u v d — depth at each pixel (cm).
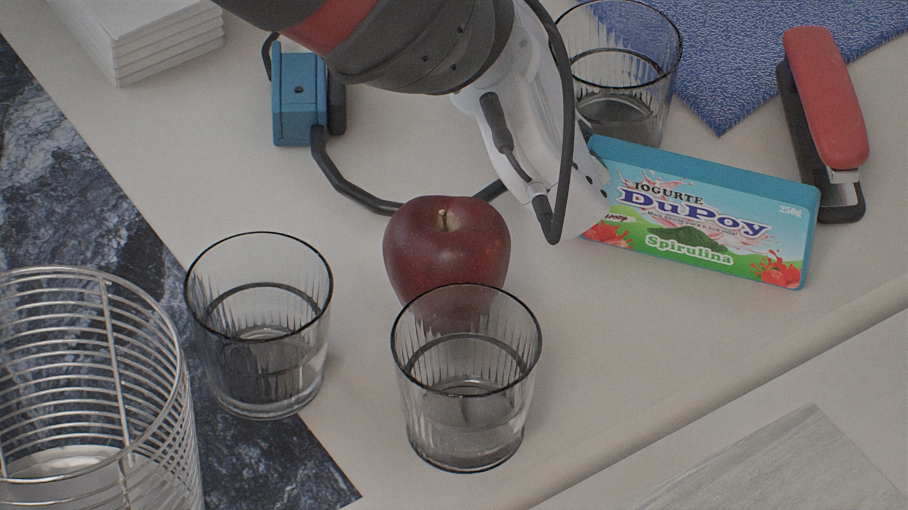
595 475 146.6
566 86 137.7
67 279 155.0
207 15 167.9
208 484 144.6
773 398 151.4
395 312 154.6
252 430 147.5
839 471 147.6
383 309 154.7
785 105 167.7
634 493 145.9
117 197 160.1
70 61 168.7
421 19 122.5
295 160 163.3
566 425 149.1
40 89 166.6
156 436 146.8
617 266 158.2
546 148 141.5
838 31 173.9
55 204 159.4
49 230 157.8
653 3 175.0
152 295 154.4
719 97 168.7
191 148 163.6
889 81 171.4
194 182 161.5
